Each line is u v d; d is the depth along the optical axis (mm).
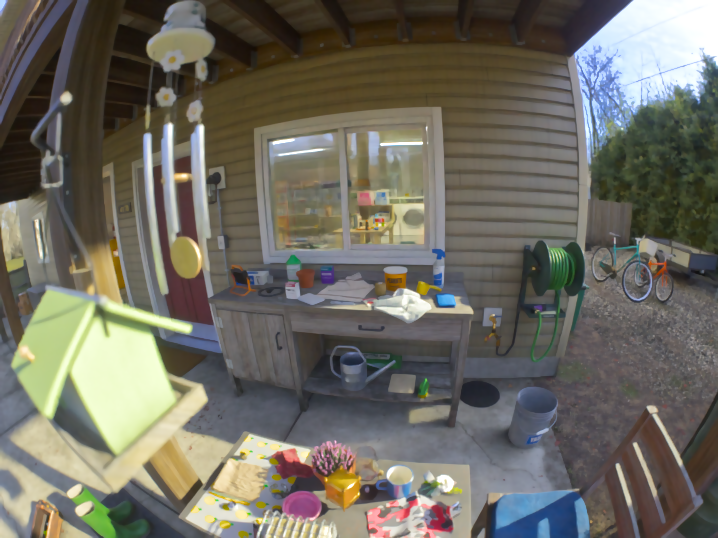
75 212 460
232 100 2042
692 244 4007
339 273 2159
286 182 8428
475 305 2053
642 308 2957
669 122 4118
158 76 1701
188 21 326
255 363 1924
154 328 3019
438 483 764
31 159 1962
